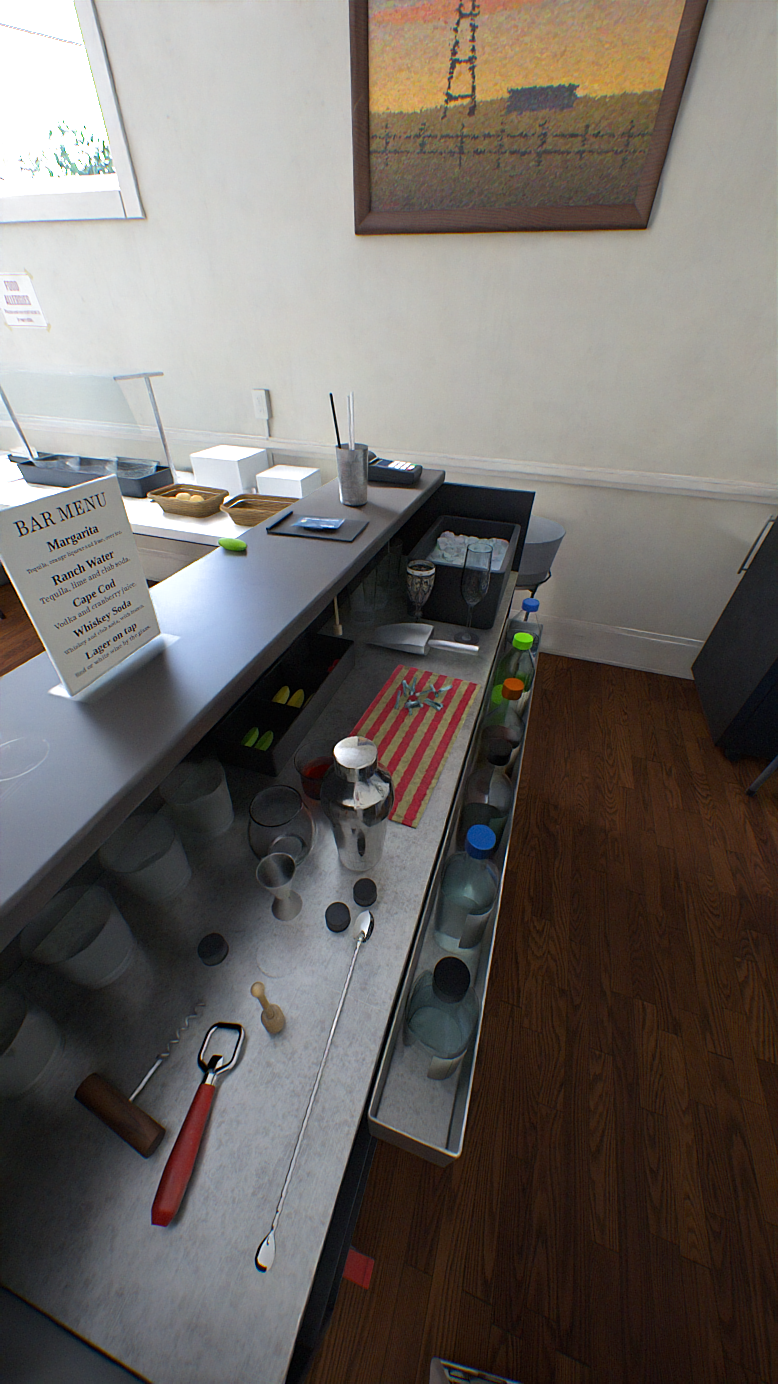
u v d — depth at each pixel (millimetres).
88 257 1987
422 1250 877
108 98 1635
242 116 1567
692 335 1561
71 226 1933
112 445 2538
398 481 1115
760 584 1770
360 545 809
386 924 546
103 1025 463
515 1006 1194
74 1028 460
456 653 998
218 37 1472
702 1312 828
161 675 504
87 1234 357
